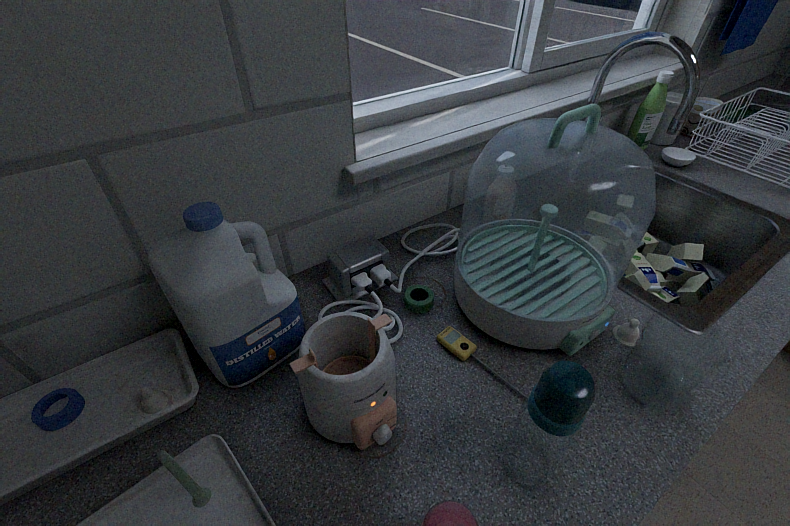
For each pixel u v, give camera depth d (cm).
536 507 46.3
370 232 82.7
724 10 119.6
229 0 46.6
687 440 52.4
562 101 93.9
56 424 51.9
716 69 140.1
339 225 76.5
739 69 152.8
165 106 48.8
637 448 51.6
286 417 54.4
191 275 45.5
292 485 47.9
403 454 50.8
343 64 59.0
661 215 109.9
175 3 43.9
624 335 63.9
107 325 60.0
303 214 70.1
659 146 120.1
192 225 46.2
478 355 62.3
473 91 91.6
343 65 59.1
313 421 50.4
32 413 52.2
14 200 45.2
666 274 99.5
